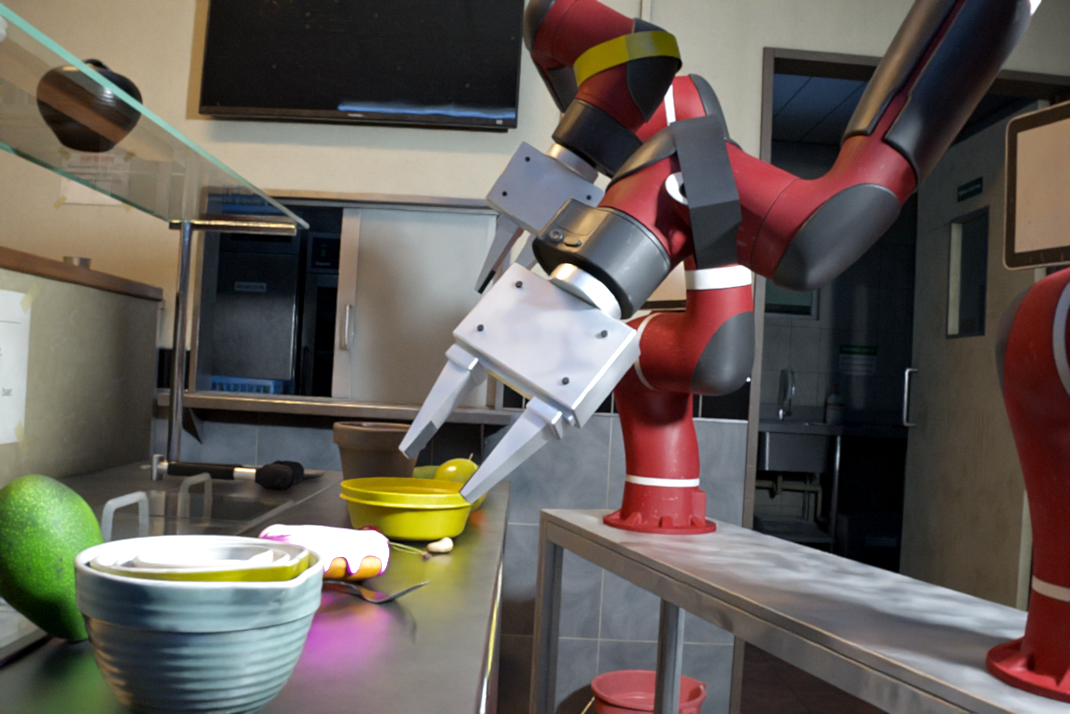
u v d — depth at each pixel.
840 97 5.198
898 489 6.200
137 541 0.455
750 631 1.132
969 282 5.473
